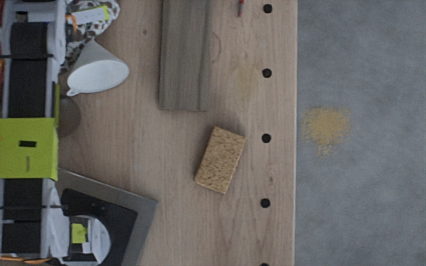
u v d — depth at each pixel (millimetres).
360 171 2189
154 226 1309
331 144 2189
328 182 2189
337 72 2189
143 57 1309
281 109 1309
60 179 1298
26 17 998
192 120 1309
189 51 1291
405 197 2189
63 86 1309
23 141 854
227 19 1309
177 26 1291
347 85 2189
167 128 1309
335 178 2189
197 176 1280
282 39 1309
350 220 2189
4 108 865
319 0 2189
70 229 957
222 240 1309
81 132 1309
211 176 1280
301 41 2189
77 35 1254
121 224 1283
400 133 2189
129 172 1309
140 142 1309
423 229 2189
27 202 842
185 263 1309
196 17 1291
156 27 1309
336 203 2189
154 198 1309
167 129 1309
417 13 2189
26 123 859
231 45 1309
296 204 2189
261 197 1309
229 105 1309
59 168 1304
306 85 2189
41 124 859
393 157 2189
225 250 1309
